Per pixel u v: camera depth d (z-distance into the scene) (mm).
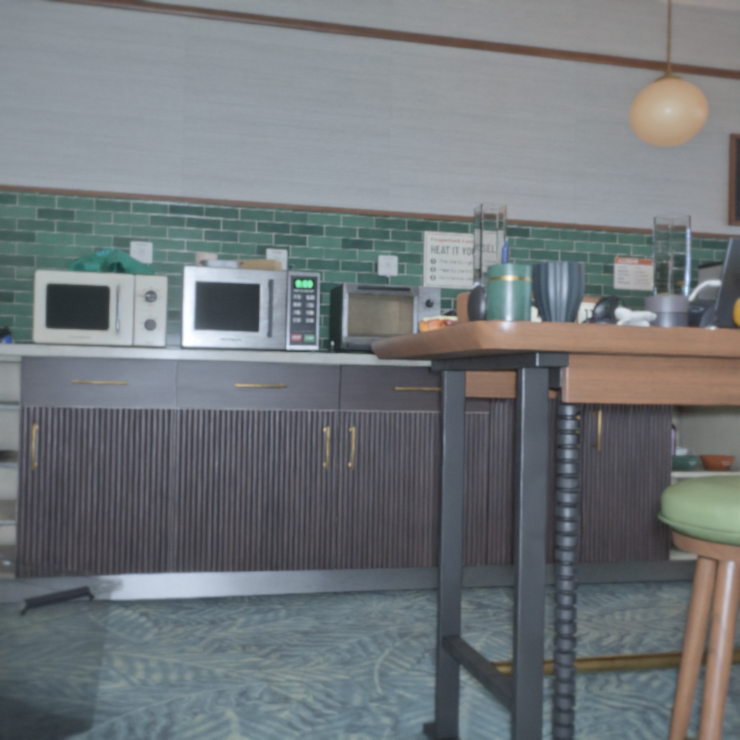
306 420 3286
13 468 3592
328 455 3259
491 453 3452
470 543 3428
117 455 3128
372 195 3969
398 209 3996
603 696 2297
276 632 2823
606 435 3569
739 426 3840
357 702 2216
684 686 1446
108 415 3122
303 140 3899
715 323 1559
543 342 1362
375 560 3339
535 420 1527
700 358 1538
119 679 2349
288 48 3889
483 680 1686
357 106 3958
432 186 4034
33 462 3022
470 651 1828
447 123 4055
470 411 3434
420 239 4008
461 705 2210
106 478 3118
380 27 3986
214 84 3812
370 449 3341
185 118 3782
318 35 3920
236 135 3832
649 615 3137
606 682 2408
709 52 4374
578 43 4211
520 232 4120
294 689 2300
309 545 3286
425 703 2219
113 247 3698
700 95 3745
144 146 3742
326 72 3927
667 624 3021
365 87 3967
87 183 3687
